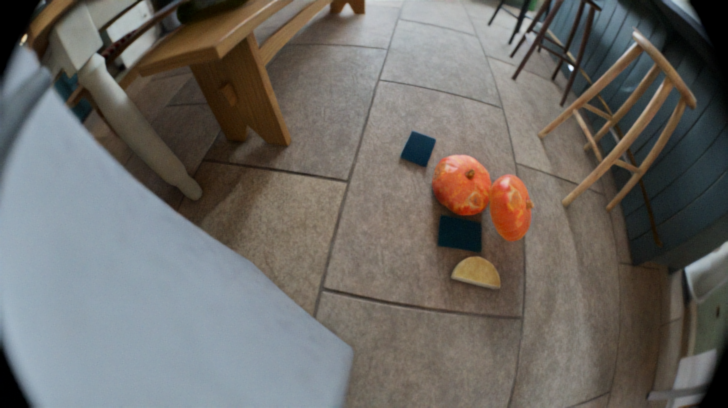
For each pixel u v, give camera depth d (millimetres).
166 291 109
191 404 52
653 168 456
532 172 732
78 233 56
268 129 689
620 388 347
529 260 596
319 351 276
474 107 862
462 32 1235
